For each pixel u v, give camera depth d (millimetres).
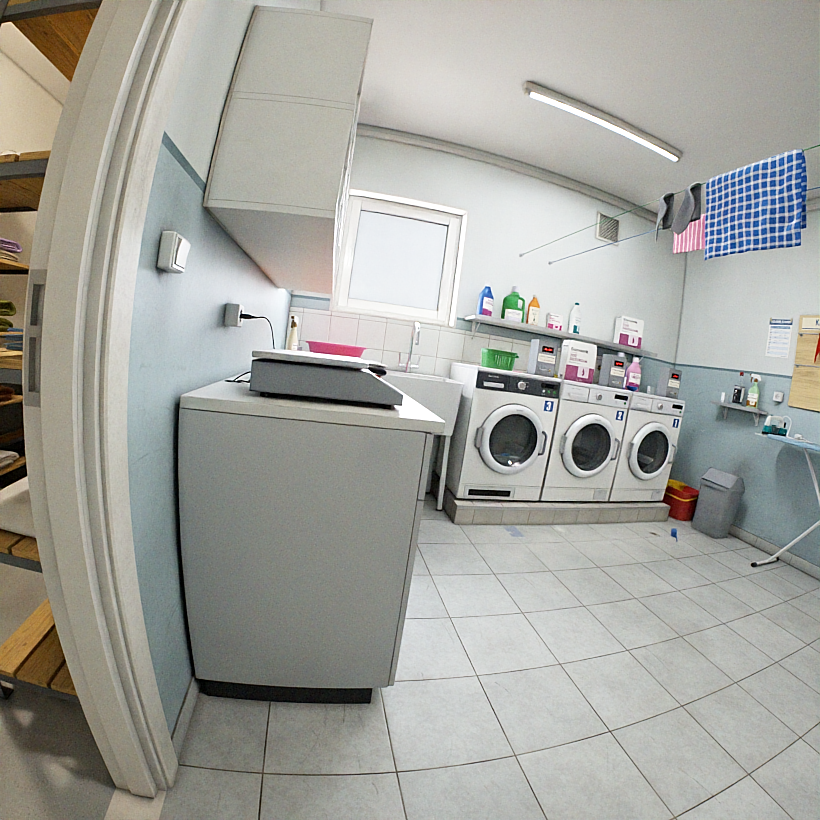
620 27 1220
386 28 1523
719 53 1140
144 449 637
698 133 1797
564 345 2600
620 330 3063
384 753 836
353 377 910
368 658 961
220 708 878
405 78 1951
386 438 865
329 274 1499
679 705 987
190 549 824
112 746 523
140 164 438
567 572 1936
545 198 2895
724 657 1202
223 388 940
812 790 541
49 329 406
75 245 395
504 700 1059
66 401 427
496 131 2422
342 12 1414
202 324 897
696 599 1663
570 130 2209
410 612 1496
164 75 415
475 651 1292
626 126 1953
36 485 444
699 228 1532
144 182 464
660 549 2278
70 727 650
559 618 1522
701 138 1832
